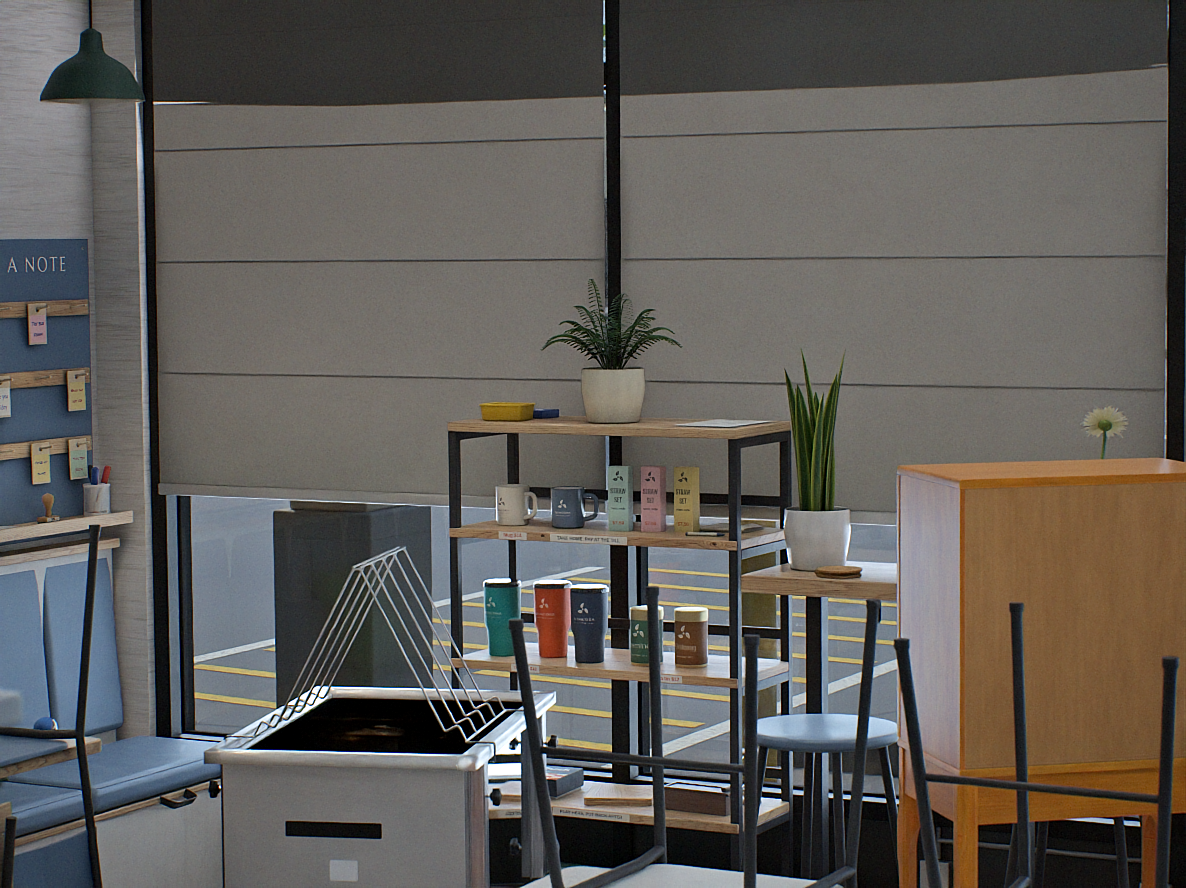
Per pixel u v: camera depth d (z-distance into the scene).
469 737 5.602
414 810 5.464
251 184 7.204
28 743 5.661
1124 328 6.132
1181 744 4.922
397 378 7.029
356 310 7.076
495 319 6.885
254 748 5.732
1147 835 5.258
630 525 6.471
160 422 7.389
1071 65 6.152
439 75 6.918
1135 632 4.887
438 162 6.934
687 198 6.616
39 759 5.593
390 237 7.015
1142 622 4.889
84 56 6.105
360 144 7.038
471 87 6.877
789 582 6.135
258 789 5.519
